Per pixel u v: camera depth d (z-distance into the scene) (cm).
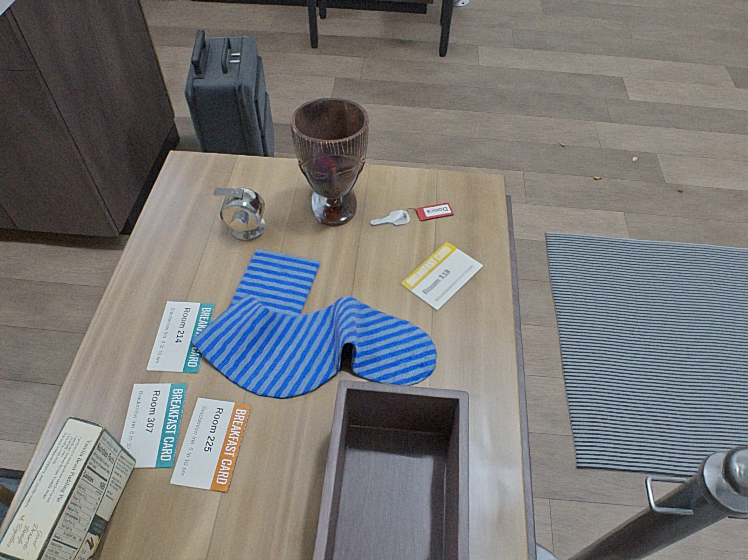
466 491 42.1
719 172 222.0
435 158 223.7
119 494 49.1
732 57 273.6
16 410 157.7
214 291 63.2
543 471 149.8
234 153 185.0
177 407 54.7
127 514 48.8
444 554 46.5
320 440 53.1
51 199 172.4
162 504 49.3
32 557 38.7
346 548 46.7
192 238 67.9
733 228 203.8
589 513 143.3
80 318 176.6
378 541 47.1
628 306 181.8
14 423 155.3
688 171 221.9
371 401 48.7
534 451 153.1
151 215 70.0
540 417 159.0
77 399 55.2
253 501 49.7
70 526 41.7
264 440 53.0
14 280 185.1
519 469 51.7
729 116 244.3
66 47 146.7
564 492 146.5
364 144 61.9
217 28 280.5
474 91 251.0
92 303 180.1
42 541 39.3
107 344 58.9
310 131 65.7
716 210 209.2
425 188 73.5
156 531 48.0
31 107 143.9
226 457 51.9
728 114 245.2
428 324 61.0
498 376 57.4
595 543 82.5
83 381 56.3
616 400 161.9
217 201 71.6
